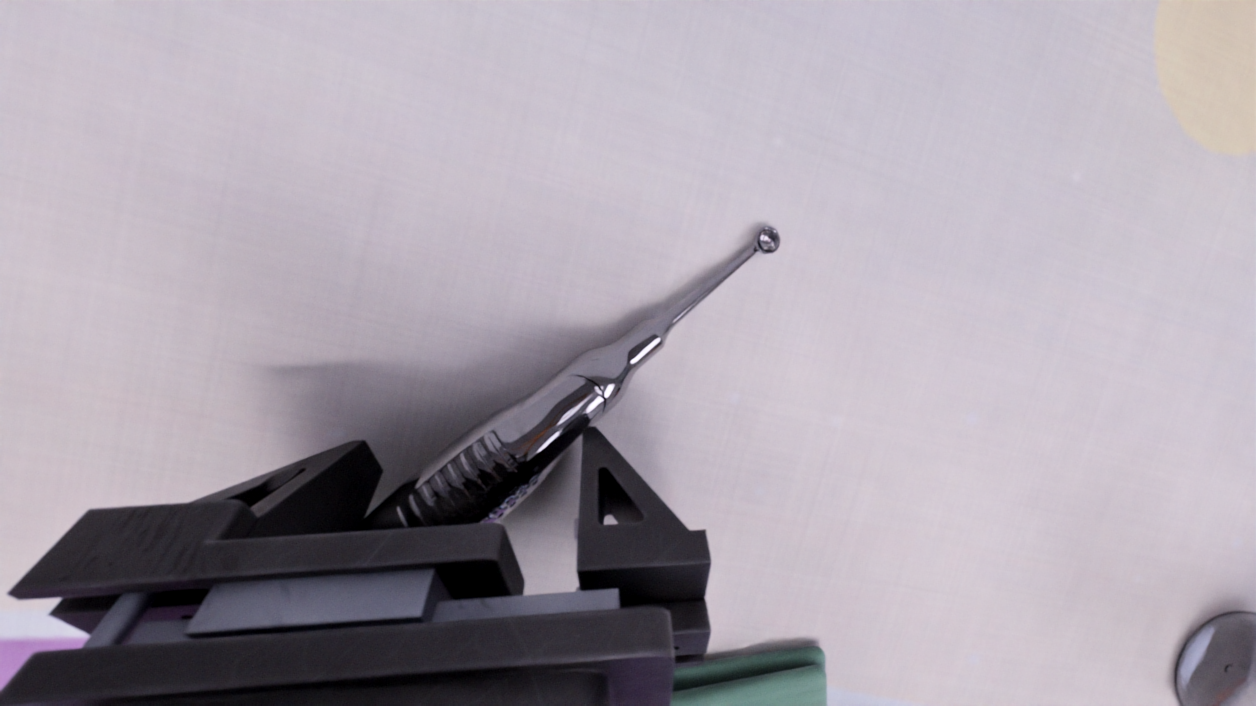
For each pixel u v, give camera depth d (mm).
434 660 70
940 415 181
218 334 140
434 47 139
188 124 132
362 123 139
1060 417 189
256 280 139
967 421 183
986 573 193
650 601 117
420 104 140
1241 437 205
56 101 127
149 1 127
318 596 80
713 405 166
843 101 160
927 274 173
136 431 139
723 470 170
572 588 166
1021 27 167
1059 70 171
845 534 181
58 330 133
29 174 128
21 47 124
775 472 173
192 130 132
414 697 70
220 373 141
